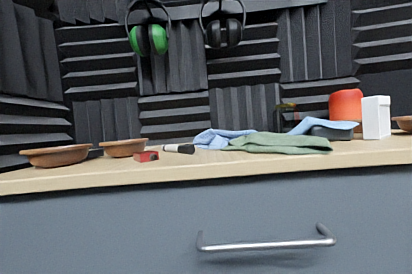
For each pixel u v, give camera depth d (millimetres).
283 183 259
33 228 272
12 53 543
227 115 686
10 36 543
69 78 680
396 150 239
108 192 267
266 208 261
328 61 663
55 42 722
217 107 663
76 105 688
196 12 646
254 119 691
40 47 646
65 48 681
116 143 354
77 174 253
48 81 654
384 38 670
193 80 698
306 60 682
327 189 258
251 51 676
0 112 514
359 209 257
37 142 573
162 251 268
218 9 644
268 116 689
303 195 259
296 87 657
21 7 592
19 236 273
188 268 267
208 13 645
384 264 259
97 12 686
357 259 260
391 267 259
